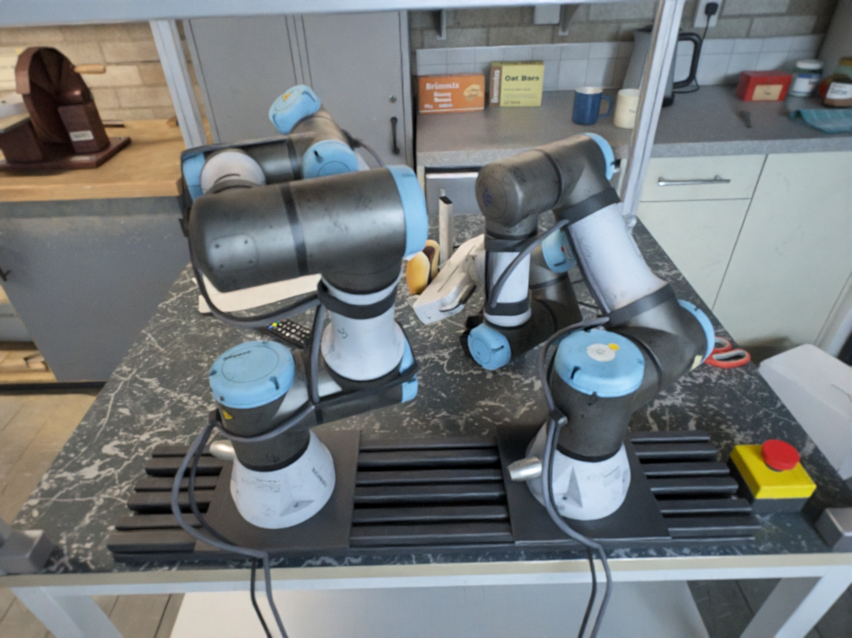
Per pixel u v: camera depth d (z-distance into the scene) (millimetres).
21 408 1997
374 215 402
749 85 1714
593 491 613
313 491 639
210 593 1173
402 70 1485
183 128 1247
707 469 693
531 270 754
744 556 640
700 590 1372
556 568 652
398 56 1463
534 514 641
